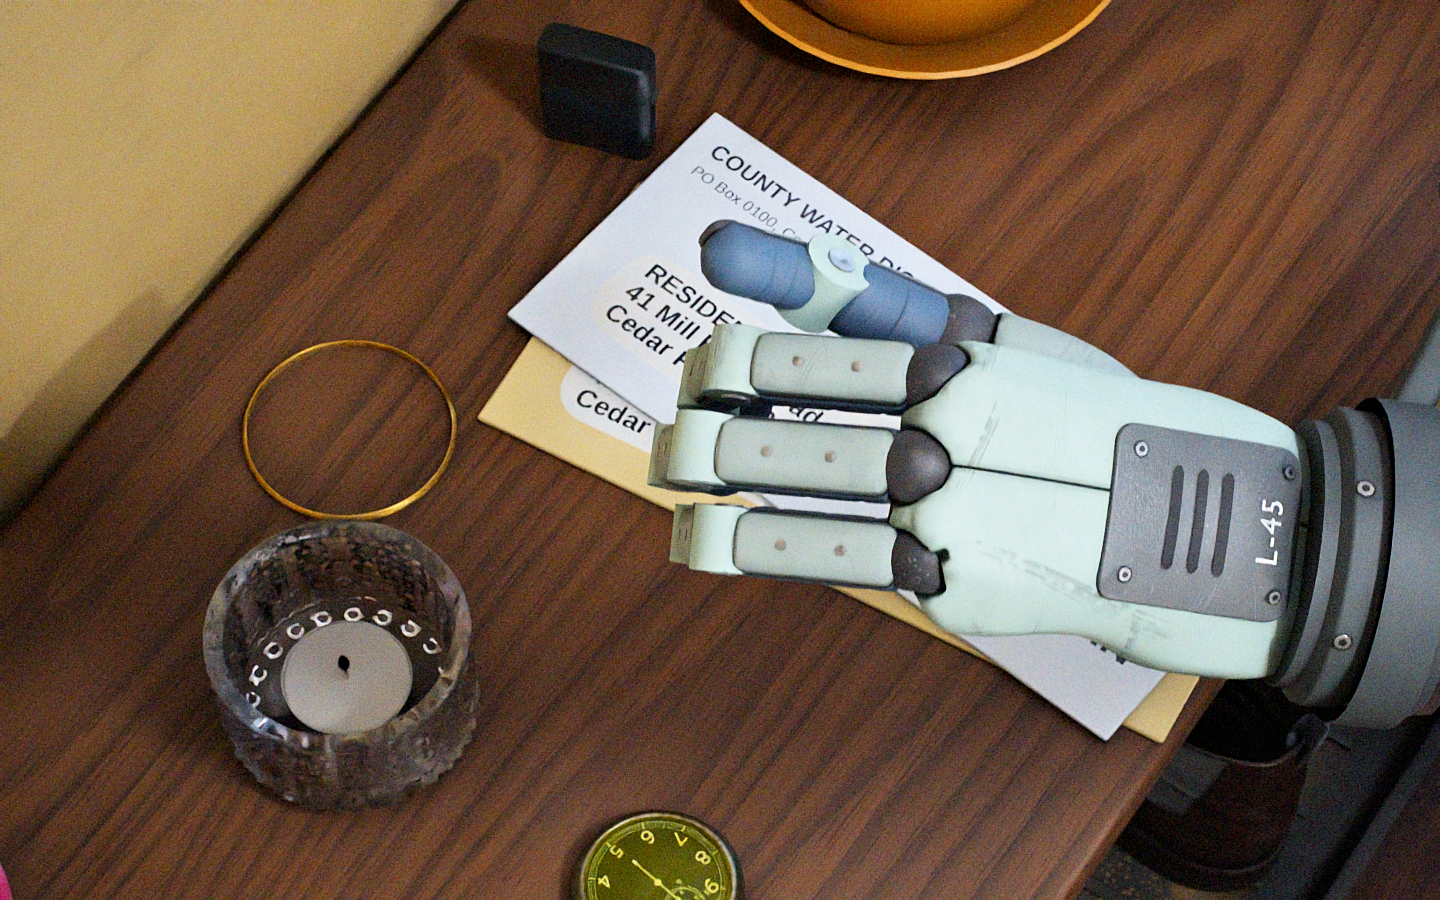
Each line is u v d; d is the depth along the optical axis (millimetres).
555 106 1181
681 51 1218
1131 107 1210
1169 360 1167
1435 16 1228
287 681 1081
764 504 1138
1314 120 1209
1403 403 684
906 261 1175
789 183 1188
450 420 1153
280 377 1159
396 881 1082
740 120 1206
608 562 1131
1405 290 1180
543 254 1181
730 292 658
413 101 1207
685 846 1077
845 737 1106
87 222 1081
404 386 1158
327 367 1161
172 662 1114
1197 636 670
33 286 1073
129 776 1097
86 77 1027
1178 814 1841
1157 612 664
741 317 1165
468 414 1154
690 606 1125
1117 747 1105
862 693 1112
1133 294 1178
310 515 1134
